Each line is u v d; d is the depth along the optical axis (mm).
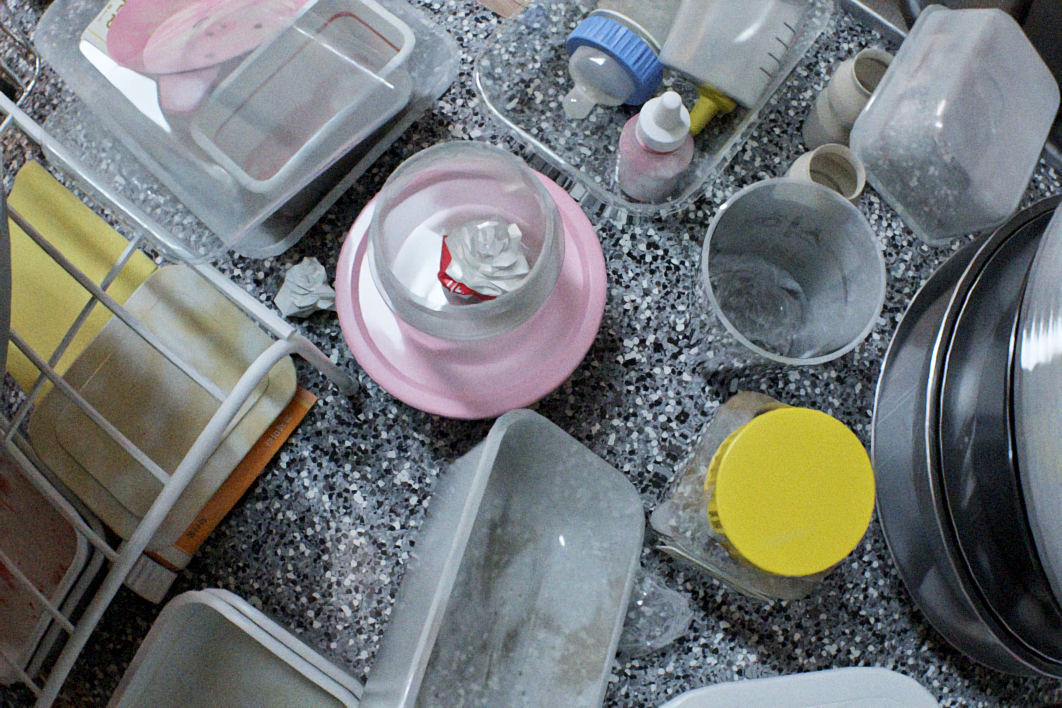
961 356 358
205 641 385
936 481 346
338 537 425
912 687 305
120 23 437
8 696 399
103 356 390
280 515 426
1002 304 369
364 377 440
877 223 462
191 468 304
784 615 422
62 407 377
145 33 451
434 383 387
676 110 382
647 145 407
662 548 385
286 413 432
